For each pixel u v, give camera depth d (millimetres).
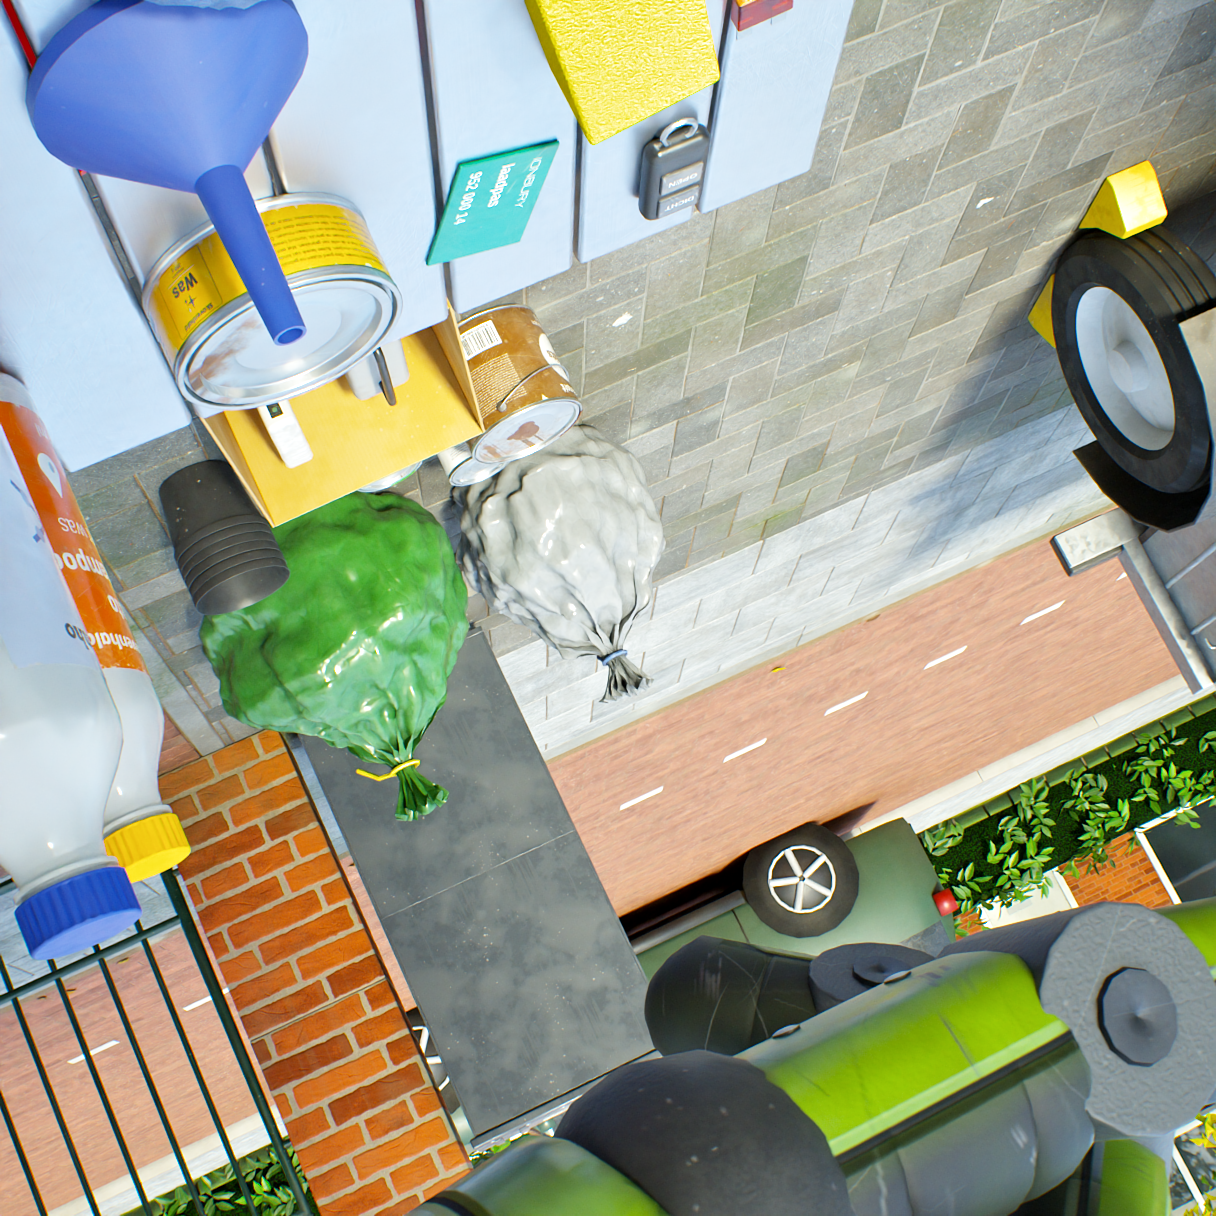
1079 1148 132
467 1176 120
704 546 4543
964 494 5275
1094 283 3622
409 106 824
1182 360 3434
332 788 4061
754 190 1061
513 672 4817
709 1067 123
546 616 3328
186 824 4200
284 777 4240
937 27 2622
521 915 4003
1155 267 3456
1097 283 3605
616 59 775
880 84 2699
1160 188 3658
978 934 149
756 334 3392
